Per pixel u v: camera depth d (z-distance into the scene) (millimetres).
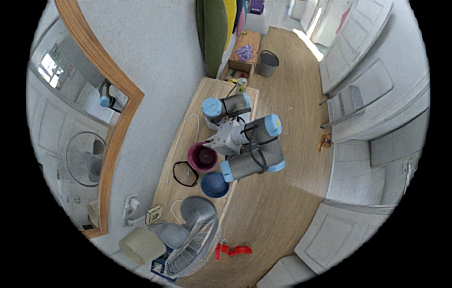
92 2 67
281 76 1917
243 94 533
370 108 663
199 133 628
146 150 390
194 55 646
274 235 634
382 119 429
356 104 840
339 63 1318
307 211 770
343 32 1174
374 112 583
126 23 194
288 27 2964
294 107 1611
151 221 245
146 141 390
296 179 1075
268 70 1739
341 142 1237
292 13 3258
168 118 539
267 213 865
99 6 91
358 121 839
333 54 1530
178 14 387
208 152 564
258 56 2170
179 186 464
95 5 79
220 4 449
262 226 755
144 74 330
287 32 2774
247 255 438
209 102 500
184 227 213
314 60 2197
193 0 433
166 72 448
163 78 439
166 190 442
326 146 1136
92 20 92
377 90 569
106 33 147
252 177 1148
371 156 866
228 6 629
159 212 334
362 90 850
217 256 394
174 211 374
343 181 871
